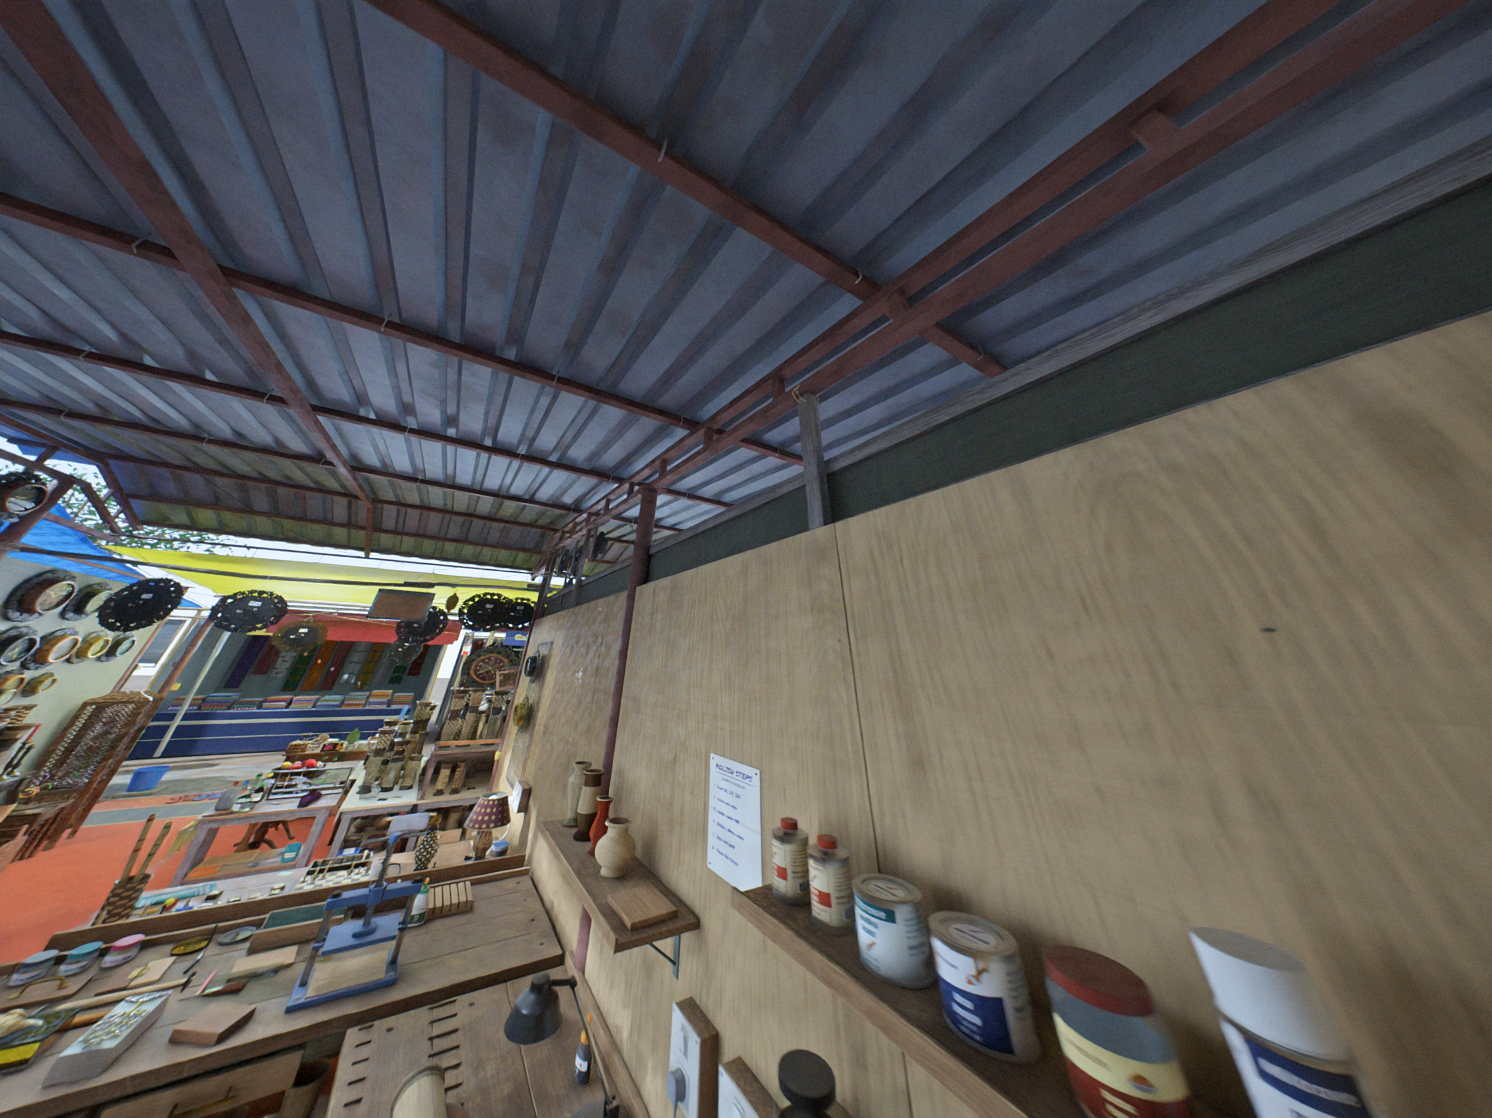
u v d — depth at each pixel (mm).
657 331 1413
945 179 913
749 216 957
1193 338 603
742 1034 790
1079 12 646
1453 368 388
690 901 1018
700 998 900
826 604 944
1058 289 1137
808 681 919
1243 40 608
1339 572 405
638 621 1824
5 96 859
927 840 630
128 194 1052
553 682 2689
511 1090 991
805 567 1039
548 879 1784
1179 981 410
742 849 927
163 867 3151
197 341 1642
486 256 1160
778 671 1007
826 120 803
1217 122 601
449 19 674
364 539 4297
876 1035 608
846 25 695
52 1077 960
